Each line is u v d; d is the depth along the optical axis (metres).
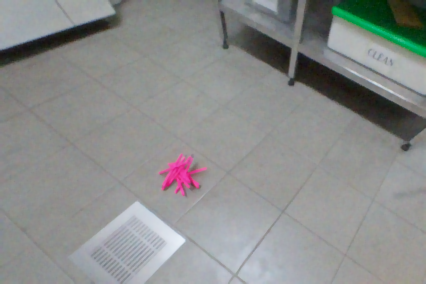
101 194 0.606
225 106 0.844
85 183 0.615
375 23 0.654
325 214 0.673
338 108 0.933
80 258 0.520
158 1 1.162
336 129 0.867
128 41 0.958
